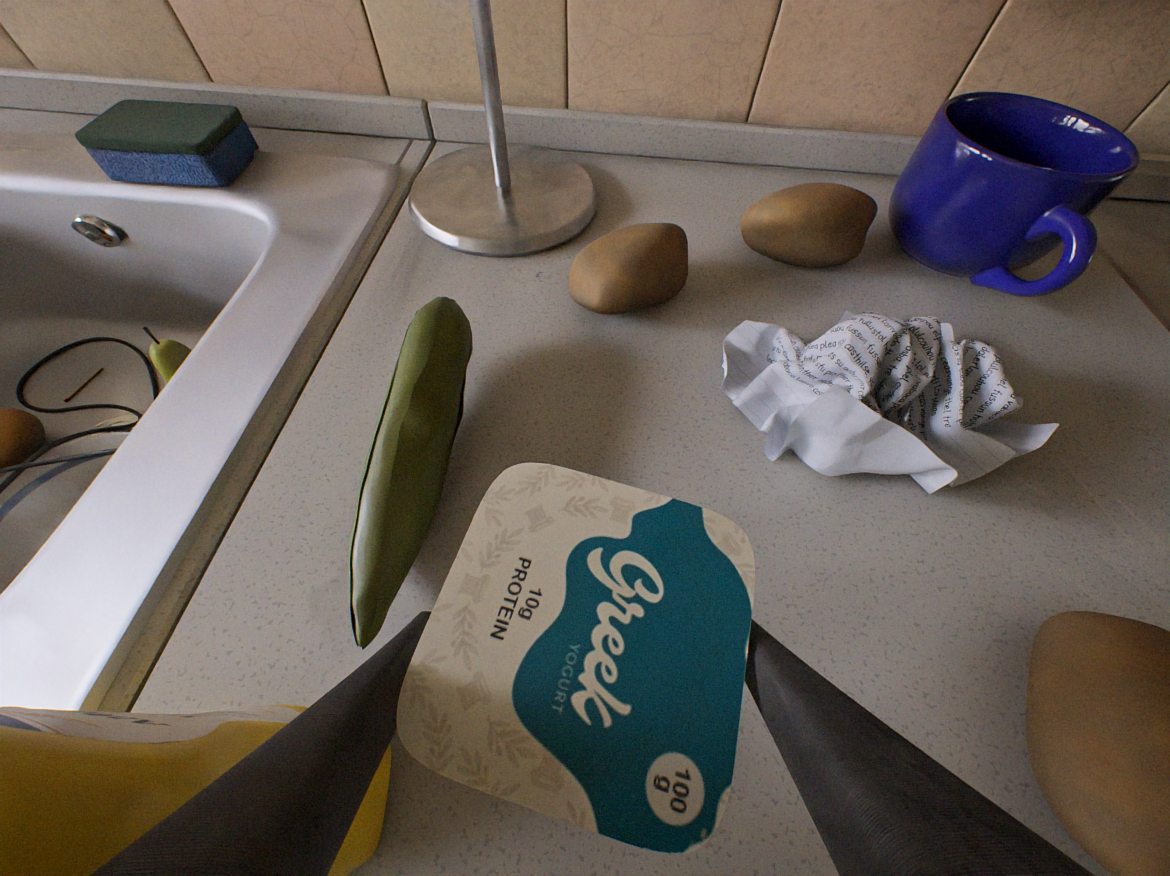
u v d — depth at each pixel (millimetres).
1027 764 169
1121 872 134
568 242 332
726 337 263
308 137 400
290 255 312
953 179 275
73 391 435
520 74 364
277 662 178
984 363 223
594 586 94
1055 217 257
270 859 51
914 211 302
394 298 292
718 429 246
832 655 187
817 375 224
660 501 104
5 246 402
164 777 69
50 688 170
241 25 351
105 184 354
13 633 180
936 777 59
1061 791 146
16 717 66
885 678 183
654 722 83
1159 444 252
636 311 294
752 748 168
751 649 91
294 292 292
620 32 338
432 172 353
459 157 367
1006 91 351
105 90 388
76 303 453
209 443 230
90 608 186
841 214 284
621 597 93
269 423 237
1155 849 129
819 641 189
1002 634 194
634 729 83
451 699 84
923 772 60
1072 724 149
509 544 98
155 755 71
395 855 149
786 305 303
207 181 348
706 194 374
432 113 384
